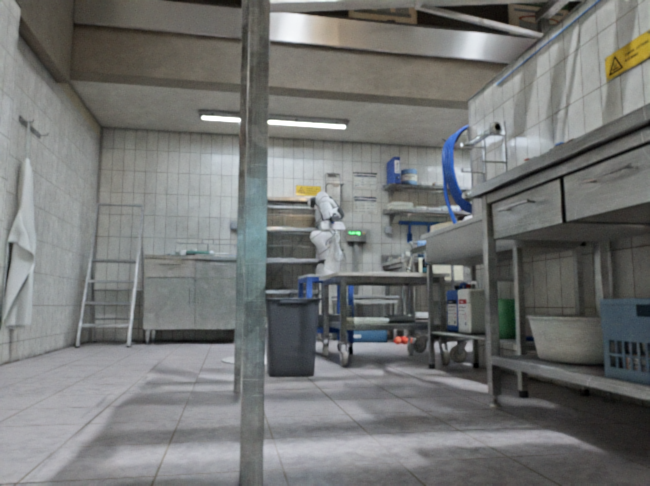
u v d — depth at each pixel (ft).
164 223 19.142
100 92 16.015
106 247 18.678
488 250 7.003
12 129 11.451
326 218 13.248
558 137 8.718
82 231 17.069
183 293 17.241
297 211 20.097
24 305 11.307
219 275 17.523
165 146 19.474
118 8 14.783
